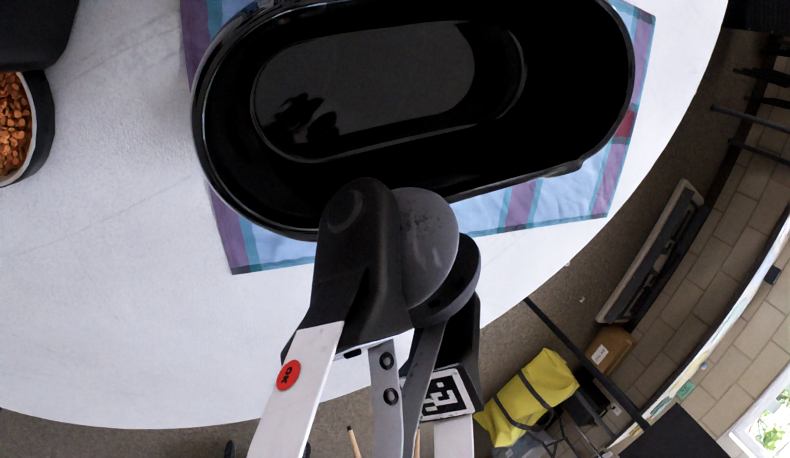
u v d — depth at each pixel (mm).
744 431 1451
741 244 1731
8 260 171
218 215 226
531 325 1856
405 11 182
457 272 109
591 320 2163
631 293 1975
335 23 176
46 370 225
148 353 260
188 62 171
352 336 53
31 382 222
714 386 1698
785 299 1386
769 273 1425
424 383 79
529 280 394
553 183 326
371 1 157
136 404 284
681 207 1743
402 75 215
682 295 2088
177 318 255
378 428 66
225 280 254
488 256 345
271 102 195
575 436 2616
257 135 200
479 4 190
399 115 229
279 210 171
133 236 209
